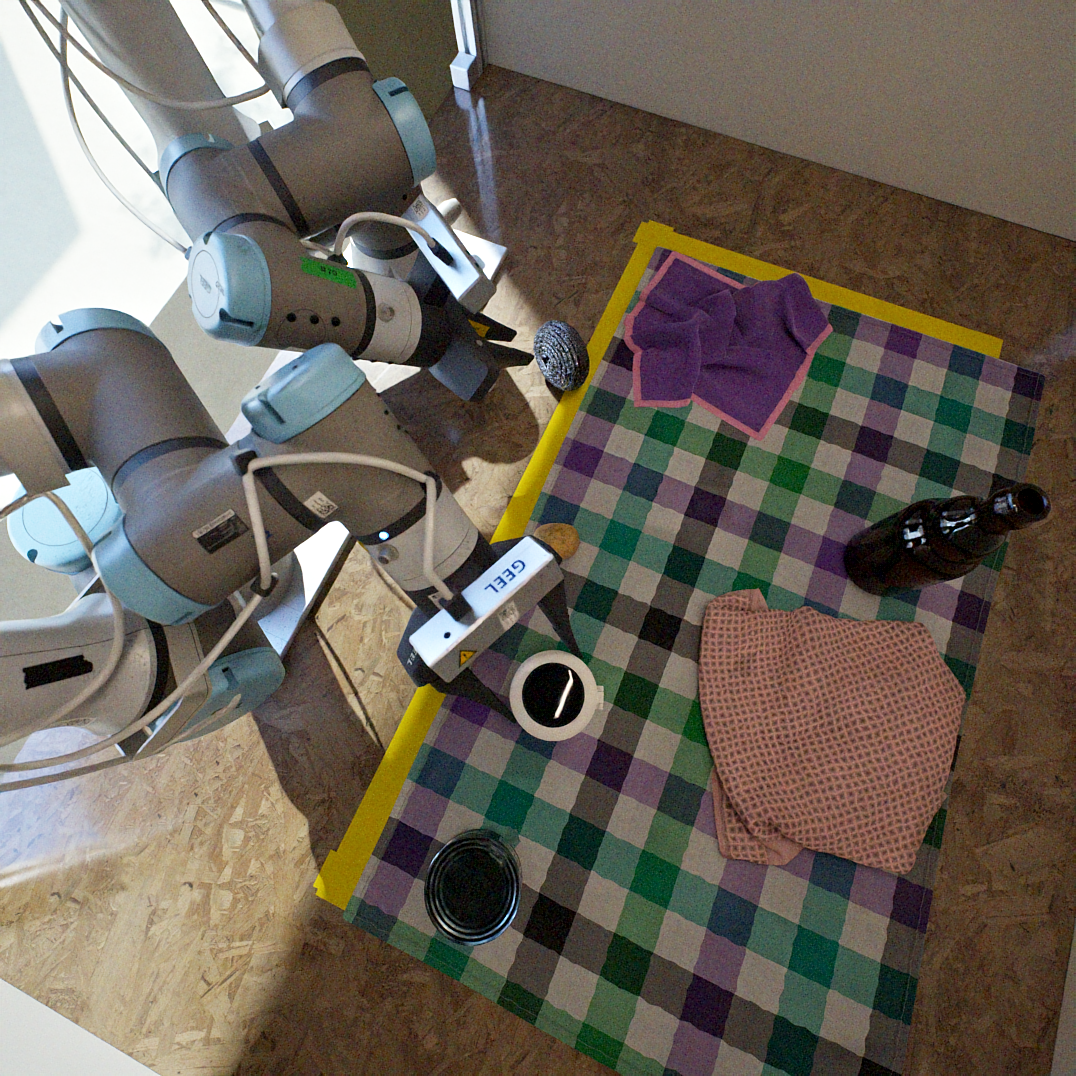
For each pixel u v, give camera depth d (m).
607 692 0.547
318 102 0.355
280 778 0.531
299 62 0.346
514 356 0.516
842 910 0.492
